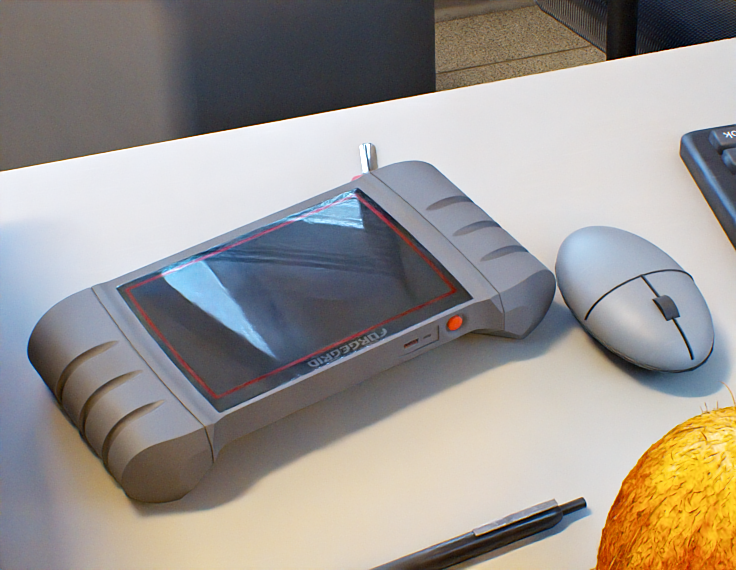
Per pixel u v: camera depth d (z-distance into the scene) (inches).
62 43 62.56
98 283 38.33
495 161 40.90
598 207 39.58
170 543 33.00
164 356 34.49
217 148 41.62
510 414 35.08
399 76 71.02
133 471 32.92
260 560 32.63
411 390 35.66
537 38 97.47
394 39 69.74
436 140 41.55
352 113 42.42
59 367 34.65
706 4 63.04
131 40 60.18
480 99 42.65
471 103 42.54
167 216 39.88
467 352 36.39
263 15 62.46
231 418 33.42
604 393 35.41
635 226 39.06
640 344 34.94
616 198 39.78
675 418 34.85
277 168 41.00
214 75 61.49
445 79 95.01
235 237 36.99
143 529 33.27
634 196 39.81
